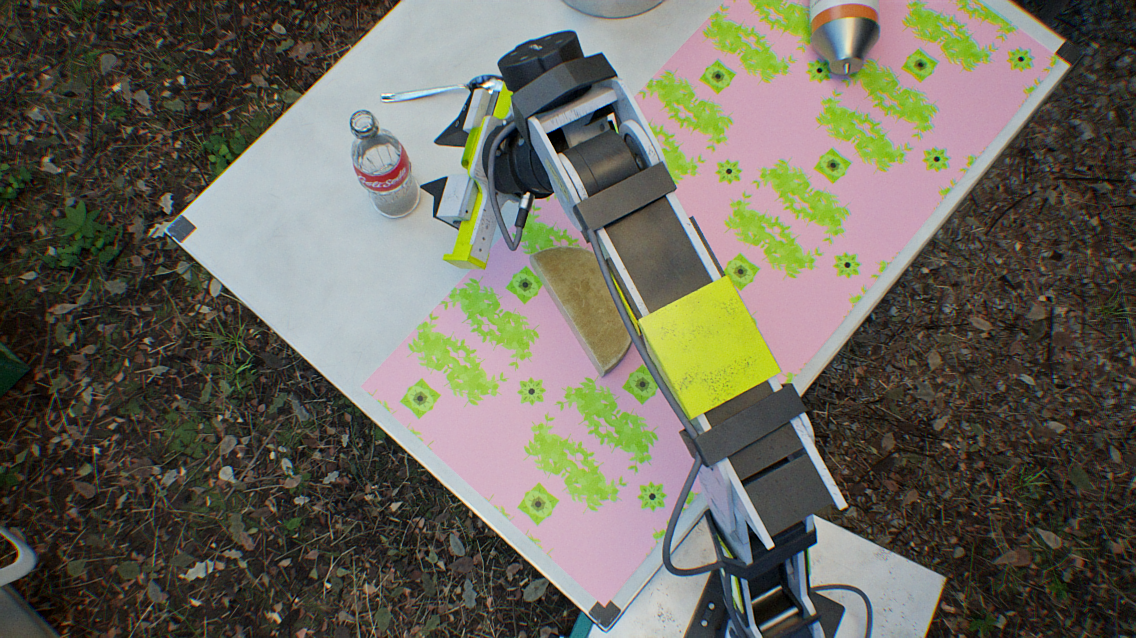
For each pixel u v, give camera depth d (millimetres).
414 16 1010
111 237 1667
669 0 1016
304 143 974
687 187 963
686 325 616
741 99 987
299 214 956
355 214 956
